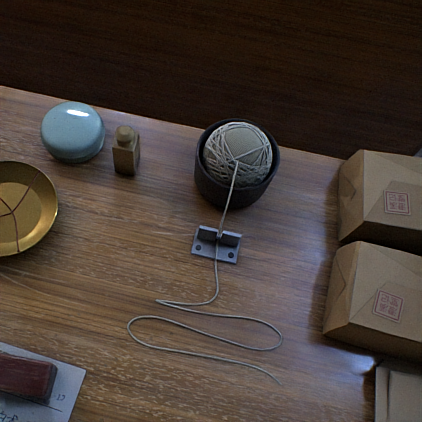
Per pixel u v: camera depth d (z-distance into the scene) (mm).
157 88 1214
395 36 914
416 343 432
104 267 500
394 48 939
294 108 1163
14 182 530
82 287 491
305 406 455
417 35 901
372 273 452
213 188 496
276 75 1078
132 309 484
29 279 493
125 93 1262
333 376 466
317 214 530
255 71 1082
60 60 1203
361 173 495
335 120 1168
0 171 527
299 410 453
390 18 882
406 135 1158
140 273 498
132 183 537
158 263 503
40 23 1101
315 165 553
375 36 924
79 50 1153
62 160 537
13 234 508
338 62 1003
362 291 445
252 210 529
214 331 478
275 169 491
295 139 1272
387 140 1190
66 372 458
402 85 1019
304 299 493
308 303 492
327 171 550
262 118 1225
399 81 1011
